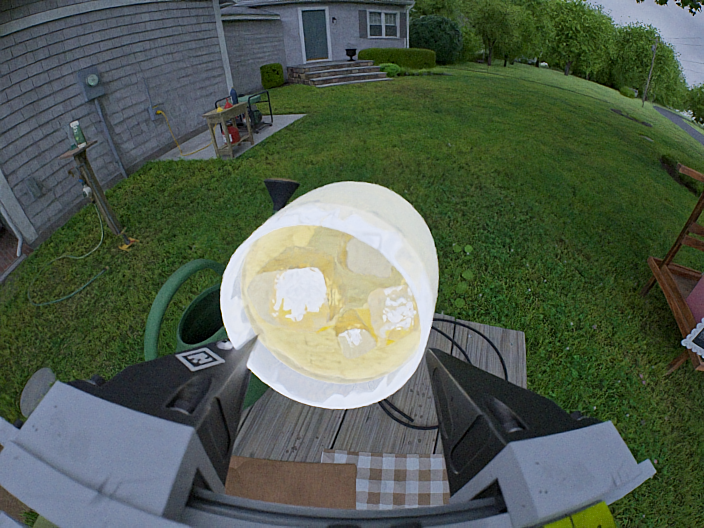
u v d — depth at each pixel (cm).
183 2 314.2
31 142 192.4
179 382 6.7
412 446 36.2
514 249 178.1
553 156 310.2
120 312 154.7
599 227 195.9
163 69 340.9
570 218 206.2
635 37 2425.4
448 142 326.6
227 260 186.7
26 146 187.6
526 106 559.1
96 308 157.5
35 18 129.1
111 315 152.8
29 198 208.5
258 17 641.5
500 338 48.2
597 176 273.4
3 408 88.6
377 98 553.1
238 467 34.2
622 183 262.5
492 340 48.1
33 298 166.4
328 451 36.3
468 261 173.5
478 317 141.7
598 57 2772.9
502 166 281.0
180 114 406.9
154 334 26.7
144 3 255.1
